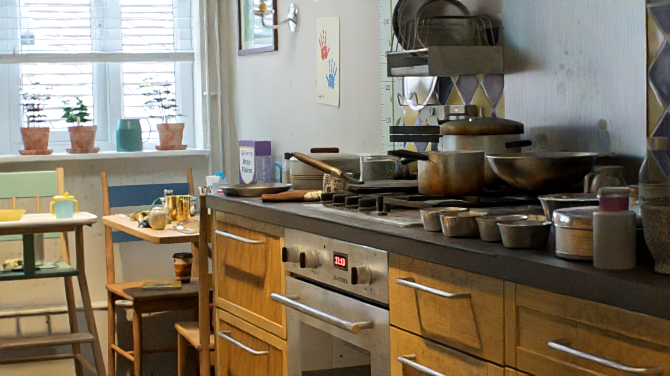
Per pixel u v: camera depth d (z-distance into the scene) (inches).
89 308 181.10
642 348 66.56
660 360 65.14
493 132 114.07
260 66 197.29
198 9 211.15
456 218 88.63
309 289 112.39
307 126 179.19
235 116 210.54
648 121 104.24
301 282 114.24
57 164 203.56
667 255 67.50
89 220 173.91
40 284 203.58
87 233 205.96
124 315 204.56
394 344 95.77
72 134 202.99
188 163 211.62
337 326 100.59
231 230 134.04
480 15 130.62
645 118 104.35
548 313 74.88
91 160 205.56
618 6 107.16
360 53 160.29
